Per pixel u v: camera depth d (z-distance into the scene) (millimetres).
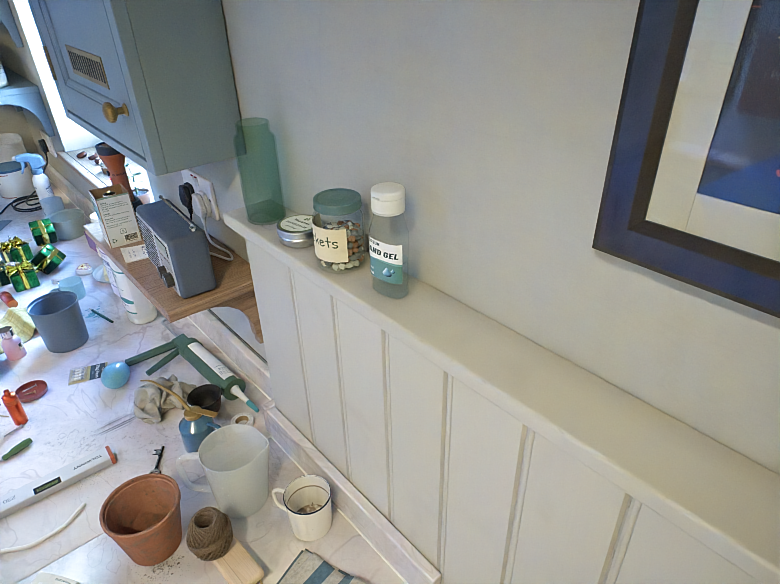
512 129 515
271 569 926
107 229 1170
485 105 529
